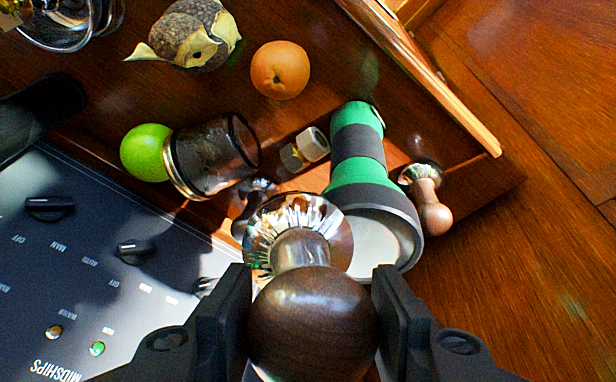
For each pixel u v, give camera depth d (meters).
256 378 0.389
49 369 0.274
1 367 0.256
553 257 0.360
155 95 0.380
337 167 0.284
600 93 0.426
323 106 0.372
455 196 0.434
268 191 0.432
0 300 0.280
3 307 0.278
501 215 0.444
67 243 0.341
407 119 0.373
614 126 0.387
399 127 0.380
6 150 0.294
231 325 0.086
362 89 0.356
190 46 0.255
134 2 0.320
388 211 0.206
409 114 0.369
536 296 0.351
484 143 0.361
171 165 0.340
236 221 0.379
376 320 0.098
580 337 0.301
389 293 0.094
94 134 0.421
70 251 0.339
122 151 0.362
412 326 0.078
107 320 0.324
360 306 0.094
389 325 0.090
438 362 0.065
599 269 0.319
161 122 0.402
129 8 0.324
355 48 0.330
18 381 0.258
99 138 0.424
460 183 0.421
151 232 0.413
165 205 0.450
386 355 0.093
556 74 0.505
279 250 0.149
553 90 0.492
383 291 0.098
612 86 0.418
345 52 0.333
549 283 0.348
